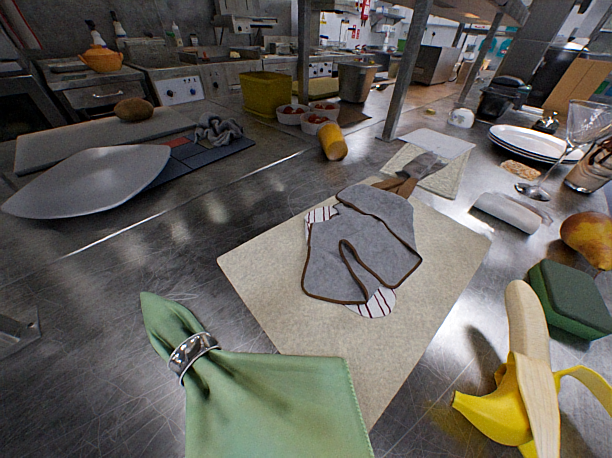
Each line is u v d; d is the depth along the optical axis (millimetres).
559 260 337
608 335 249
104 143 549
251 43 2584
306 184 458
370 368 217
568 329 247
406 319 256
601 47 3845
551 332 251
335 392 187
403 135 698
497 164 586
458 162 569
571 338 246
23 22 1038
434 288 288
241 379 198
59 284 267
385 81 1373
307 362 191
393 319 255
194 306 258
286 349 227
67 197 381
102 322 236
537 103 1292
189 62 1787
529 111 1055
